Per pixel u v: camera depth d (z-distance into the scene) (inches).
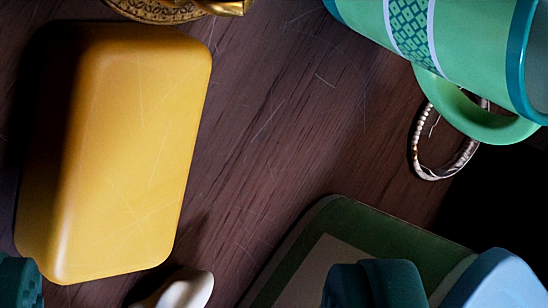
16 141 13.32
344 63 17.76
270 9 15.85
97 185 12.99
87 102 12.38
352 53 17.81
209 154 16.18
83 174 12.75
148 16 11.50
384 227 17.69
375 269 4.72
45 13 12.83
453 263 16.58
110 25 13.17
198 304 15.73
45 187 12.95
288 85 16.91
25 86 13.07
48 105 12.76
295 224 18.56
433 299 16.28
